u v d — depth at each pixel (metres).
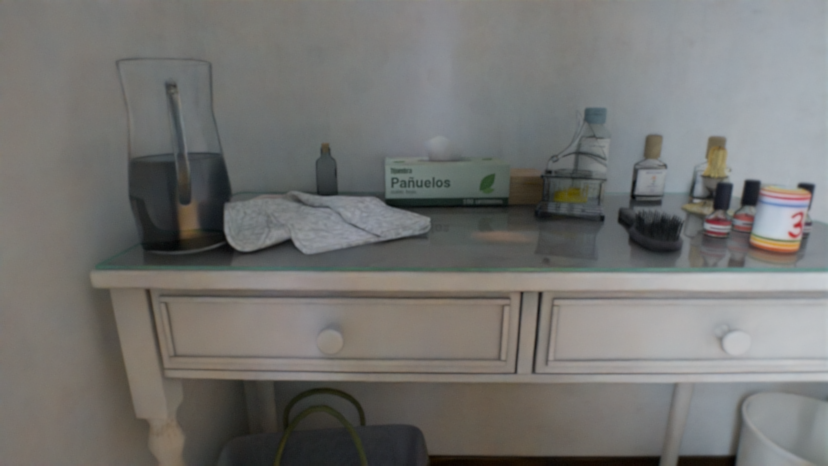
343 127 0.911
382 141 0.917
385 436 0.914
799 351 0.530
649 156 0.813
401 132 0.911
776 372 0.545
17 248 0.454
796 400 0.977
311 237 0.585
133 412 0.648
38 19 0.475
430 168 0.773
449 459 1.113
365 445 0.915
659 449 1.106
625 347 0.534
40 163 0.483
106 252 0.592
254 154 0.931
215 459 0.920
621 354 0.536
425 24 0.855
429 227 0.629
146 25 0.677
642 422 1.085
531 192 0.797
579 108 0.890
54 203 0.503
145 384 0.561
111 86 0.599
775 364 0.531
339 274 0.495
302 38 0.867
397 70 0.879
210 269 0.503
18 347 0.454
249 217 0.676
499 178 0.780
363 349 0.543
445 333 0.534
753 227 0.563
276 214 0.654
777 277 0.483
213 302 0.531
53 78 0.499
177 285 0.502
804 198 0.517
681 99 0.879
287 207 0.726
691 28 0.844
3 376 0.436
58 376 0.508
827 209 0.931
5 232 0.440
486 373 0.554
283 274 0.496
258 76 0.888
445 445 1.116
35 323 0.476
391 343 0.540
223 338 0.544
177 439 0.600
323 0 0.848
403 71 0.879
